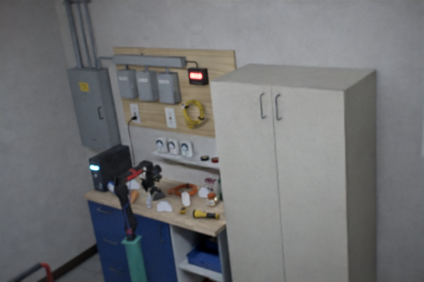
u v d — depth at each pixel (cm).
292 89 268.3
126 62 384.3
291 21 302.4
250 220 317.5
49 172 438.9
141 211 365.9
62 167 448.9
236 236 329.4
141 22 372.7
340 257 286.8
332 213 280.0
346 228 277.9
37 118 423.0
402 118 282.9
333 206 278.1
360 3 275.0
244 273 336.7
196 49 349.4
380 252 320.3
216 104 302.0
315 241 293.3
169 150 396.7
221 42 337.1
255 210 312.3
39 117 424.4
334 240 285.3
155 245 373.9
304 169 281.0
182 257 374.1
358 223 290.4
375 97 286.5
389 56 275.5
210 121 363.6
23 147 416.2
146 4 364.0
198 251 380.1
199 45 348.6
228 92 293.7
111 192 400.5
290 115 274.5
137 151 424.1
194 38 349.1
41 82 421.7
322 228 287.3
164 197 381.7
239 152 304.1
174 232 363.3
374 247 317.6
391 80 279.3
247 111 290.4
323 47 296.1
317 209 284.9
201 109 357.1
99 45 407.5
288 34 306.4
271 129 284.8
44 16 416.3
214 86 298.2
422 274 308.3
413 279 313.0
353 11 278.7
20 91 407.8
